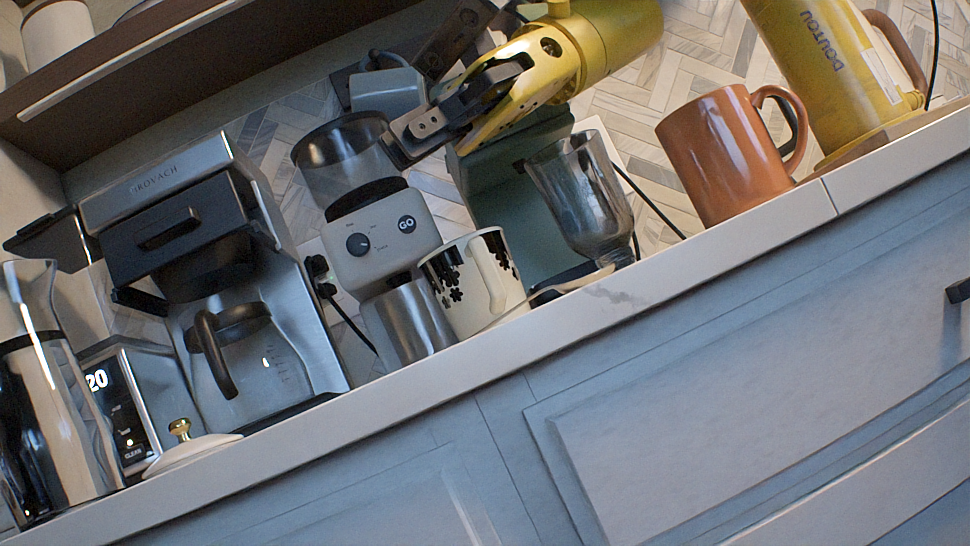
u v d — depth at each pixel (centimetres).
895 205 64.9
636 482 60.1
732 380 61.0
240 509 61.9
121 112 120.0
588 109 128.6
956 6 131.6
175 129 129.3
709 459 60.3
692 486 60.0
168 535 61.6
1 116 103.9
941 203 63.4
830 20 72.8
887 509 59.6
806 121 66.9
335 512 60.3
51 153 119.9
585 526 60.2
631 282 60.0
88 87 108.5
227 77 126.5
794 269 64.2
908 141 61.4
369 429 58.7
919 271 62.0
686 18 130.6
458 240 74.2
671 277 60.0
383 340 103.8
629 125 128.2
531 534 61.7
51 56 111.6
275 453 58.5
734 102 67.1
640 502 59.9
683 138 68.2
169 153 127.9
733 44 130.0
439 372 59.2
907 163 61.2
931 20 131.2
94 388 88.4
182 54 113.5
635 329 63.7
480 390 63.1
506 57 67.2
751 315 62.2
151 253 90.6
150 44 105.5
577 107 128.6
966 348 61.2
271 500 62.0
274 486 62.2
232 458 58.4
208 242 90.8
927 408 62.7
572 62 71.0
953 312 61.6
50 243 96.1
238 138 128.2
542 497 62.0
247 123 128.5
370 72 120.5
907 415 61.1
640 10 78.0
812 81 74.2
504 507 61.9
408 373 59.2
